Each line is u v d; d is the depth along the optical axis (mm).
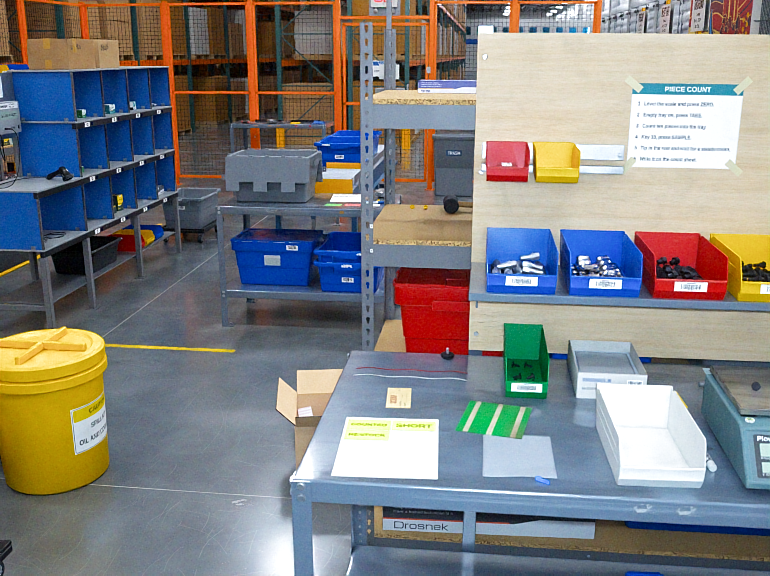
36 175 5468
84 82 5681
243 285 5369
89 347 3332
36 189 4943
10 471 3271
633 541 2717
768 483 1555
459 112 2345
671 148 2107
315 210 5050
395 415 1925
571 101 2105
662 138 2103
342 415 1924
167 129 6996
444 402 1998
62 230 5554
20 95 5326
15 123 5215
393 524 2775
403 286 2540
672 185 2134
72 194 5476
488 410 1946
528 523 2734
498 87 2116
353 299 5183
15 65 7849
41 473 3238
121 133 6186
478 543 2730
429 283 2542
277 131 15608
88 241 5559
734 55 2028
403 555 2477
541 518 2725
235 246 5291
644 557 2673
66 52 5335
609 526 2805
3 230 4985
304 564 1684
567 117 2117
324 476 1645
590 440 1801
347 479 1634
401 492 1614
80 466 3306
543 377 2096
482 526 2751
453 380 2133
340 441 1793
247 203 5212
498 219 2212
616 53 2059
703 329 2231
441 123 2359
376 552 2492
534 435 1824
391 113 2367
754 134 2075
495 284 1946
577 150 2008
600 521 2835
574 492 1586
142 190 6733
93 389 3304
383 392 2056
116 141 6208
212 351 4883
